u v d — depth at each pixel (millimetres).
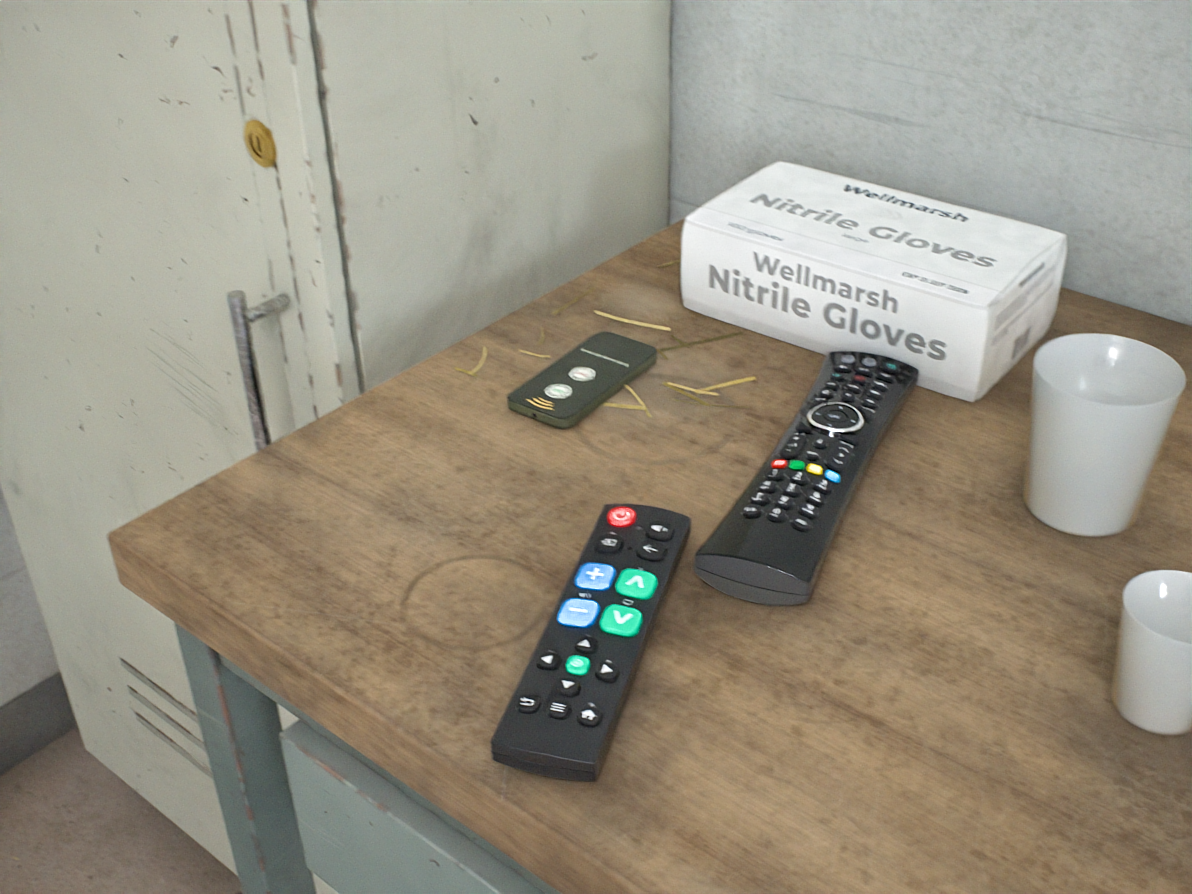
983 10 904
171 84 906
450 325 997
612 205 1095
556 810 571
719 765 590
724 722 611
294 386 975
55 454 1328
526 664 644
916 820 563
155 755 1530
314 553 717
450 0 886
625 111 1065
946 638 653
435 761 600
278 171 870
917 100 965
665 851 553
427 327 979
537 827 567
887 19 953
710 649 650
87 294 1127
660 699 624
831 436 758
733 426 808
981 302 791
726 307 904
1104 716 609
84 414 1240
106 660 1496
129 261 1054
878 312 832
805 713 615
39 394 1288
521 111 974
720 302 906
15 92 1053
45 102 1029
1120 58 860
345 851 743
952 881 538
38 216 1122
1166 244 894
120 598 1385
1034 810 566
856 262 836
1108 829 558
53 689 1813
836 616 668
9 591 1710
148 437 1172
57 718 1836
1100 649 645
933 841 554
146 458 1194
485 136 955
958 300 796
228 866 1534
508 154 980
